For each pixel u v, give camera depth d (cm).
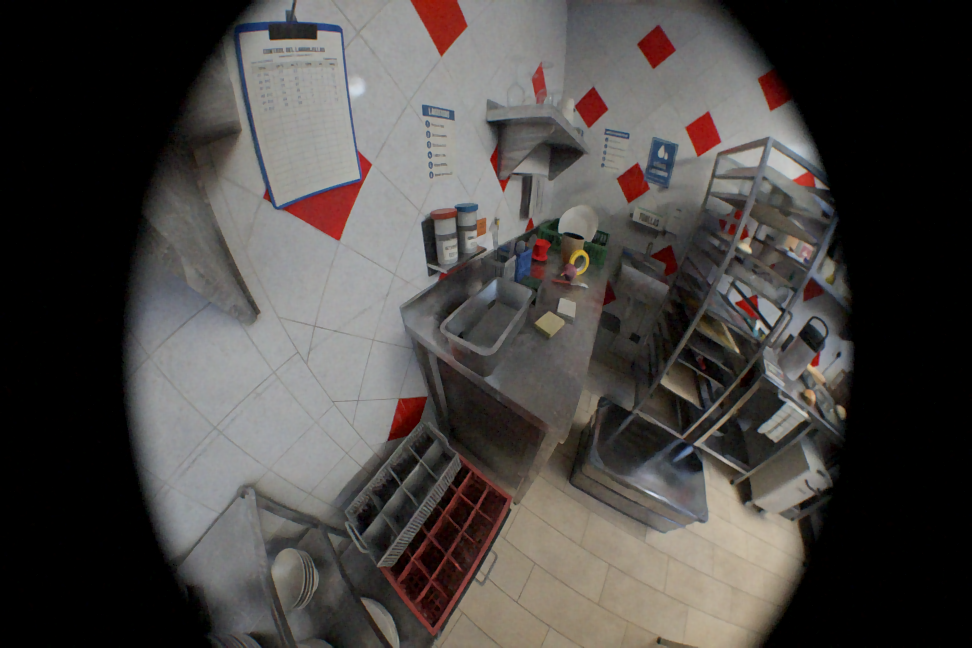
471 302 57.6
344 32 17.6
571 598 66.3
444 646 53.5
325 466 52.7
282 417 36.9
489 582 74.4
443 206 64.2
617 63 70.1
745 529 57.4
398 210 50.5
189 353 15.0
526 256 79.0
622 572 69.7
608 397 148.8
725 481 84.4
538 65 70.0
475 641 55.9
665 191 95.2
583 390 154.6
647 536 78.8
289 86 15.8
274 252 27.1
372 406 66.3
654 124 78.3
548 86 85.0
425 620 38.9
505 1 37.6
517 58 57.7
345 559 61.4
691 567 59.3
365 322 54.2
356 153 33.3
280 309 31.7
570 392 47.8
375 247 48.9
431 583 51.1
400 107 36.7
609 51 68.1
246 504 23.0
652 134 82.5
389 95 33.0
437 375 97.6
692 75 46.5
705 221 84.3
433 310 72.0
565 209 150.8
